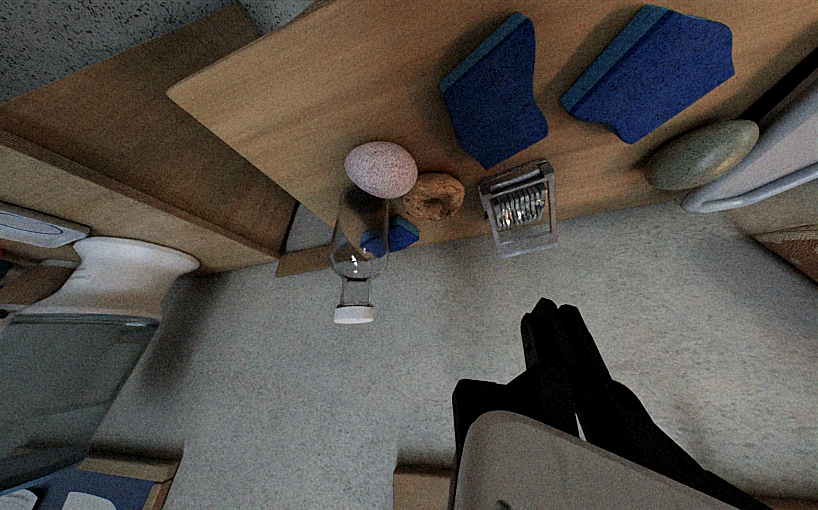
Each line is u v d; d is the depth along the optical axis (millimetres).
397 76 154
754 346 236
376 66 148
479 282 368
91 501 360
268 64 143
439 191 233
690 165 198
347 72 150
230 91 157
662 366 249
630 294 294
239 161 498
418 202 263
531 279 344
